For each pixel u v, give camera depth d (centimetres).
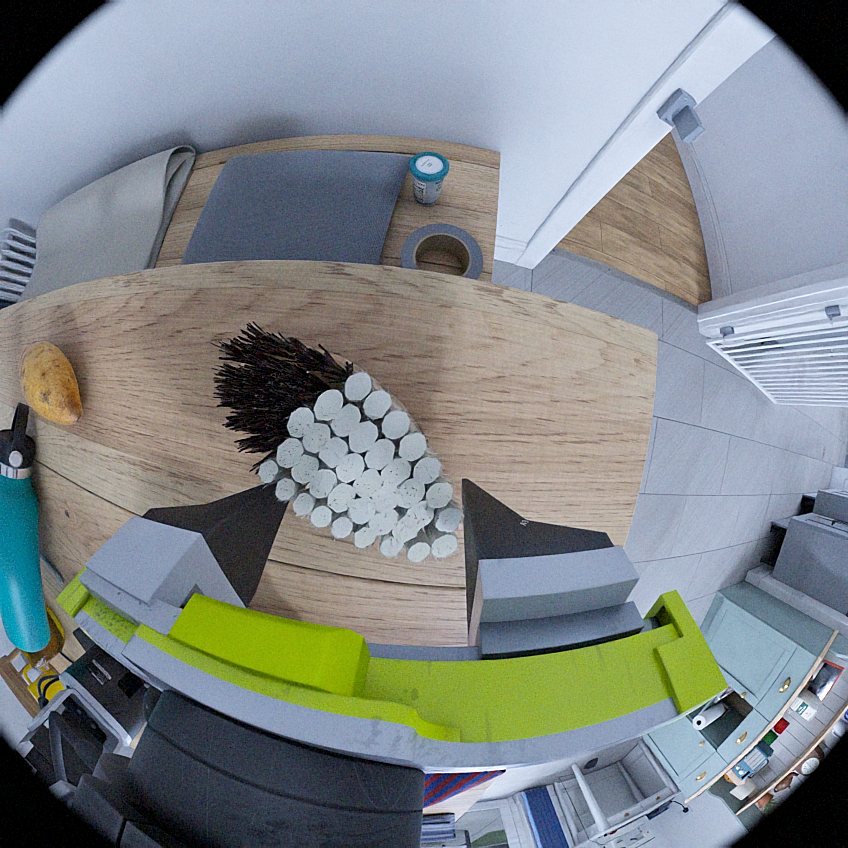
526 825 75.9
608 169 37.6
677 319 92.4
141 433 14.0
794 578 71.7
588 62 17.5
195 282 13.7
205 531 7.3
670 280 91.3
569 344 14.9
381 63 24.4
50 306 12.5
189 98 22.7
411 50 21.8
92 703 6.8
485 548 7.0
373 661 5.0
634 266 90.2
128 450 14.0
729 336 76.5
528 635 5.3
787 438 102.0
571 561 6.0
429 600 15.4
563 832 56.4
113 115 16.2
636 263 90.2
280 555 14.9
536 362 14.9
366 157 36.1
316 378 11.1
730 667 68.6
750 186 51.8
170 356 13.9
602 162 36.4
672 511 97.2
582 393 15.1
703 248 91.3
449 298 14.5
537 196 54.7
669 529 97.8
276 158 35.0
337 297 14.2
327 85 28.5
